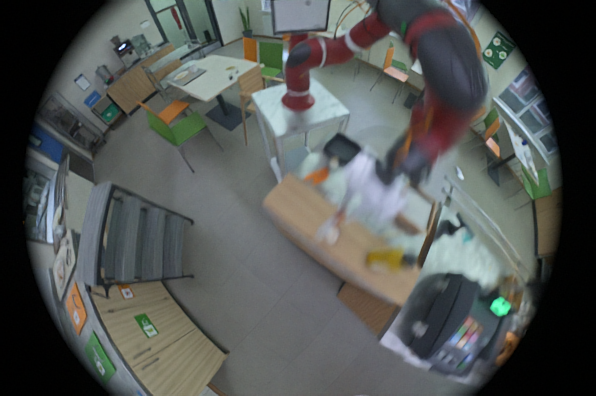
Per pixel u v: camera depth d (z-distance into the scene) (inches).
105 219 21.13
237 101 88.21
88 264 16.11
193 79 54.65
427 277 20.17
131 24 51.93
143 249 37.52
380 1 4.82
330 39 18.48
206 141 76.29
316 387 35.46
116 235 28.69
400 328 17.44
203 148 74.56
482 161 72.28
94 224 19.27
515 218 54.67
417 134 8.22
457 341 10.61
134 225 29.43
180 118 85.75
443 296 17.21
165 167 71.24
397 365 36.34
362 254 19.31
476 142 79.30
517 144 43.47
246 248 56.58
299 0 13.31
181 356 26.10
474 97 3.46
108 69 61.91
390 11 4.65
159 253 36.74
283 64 74.98
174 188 66.37
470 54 2.82
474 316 10.89
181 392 16.28
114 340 15.29
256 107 38.39
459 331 10.93
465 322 10.97
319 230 13.15
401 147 9.05
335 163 25.85
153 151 76.27
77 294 16.16
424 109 7.07
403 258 12.03
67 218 33.49
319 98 33.69
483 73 2.85
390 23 5.24
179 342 30.06
